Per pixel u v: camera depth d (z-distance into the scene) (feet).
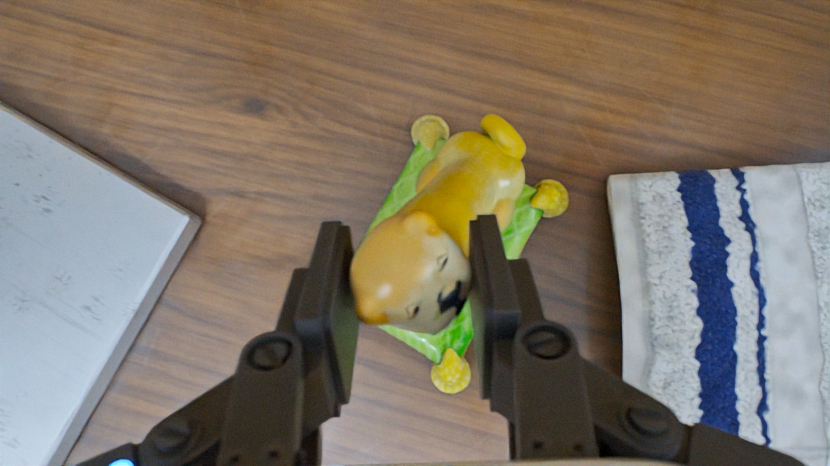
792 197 0.630
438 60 0.757
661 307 0.617
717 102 0.731
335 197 0.746
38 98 0.782
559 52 0.749
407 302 0.371
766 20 0.739
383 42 0.763
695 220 0.639
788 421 0.591
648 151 0.730
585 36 0.749
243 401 0.295
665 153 0.728
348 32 0.767
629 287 0.633
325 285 0.366
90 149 0.771
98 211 0.710
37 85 0.784
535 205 0.667
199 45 0.777
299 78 0.765
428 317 0.385
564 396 0.286
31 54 0.790
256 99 0.765
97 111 0.776
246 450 0.269
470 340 0.678
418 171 0.685
